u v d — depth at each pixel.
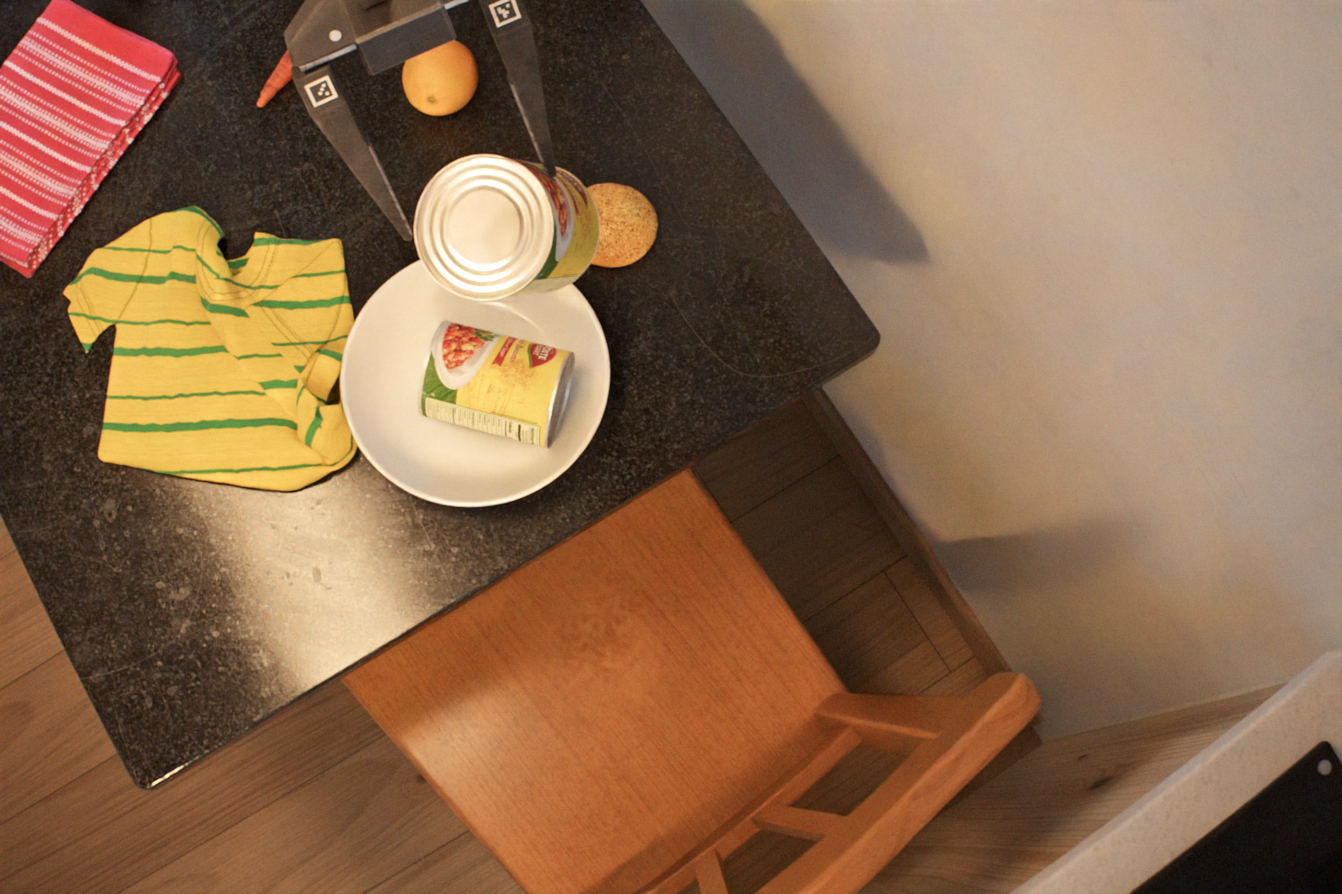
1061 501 1.352
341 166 1.207
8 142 1.195
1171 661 1.306
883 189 1.335
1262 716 0.958
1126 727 1.414
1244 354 0.921
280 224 1.191
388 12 0.606
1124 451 1.170
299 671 1.094
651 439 1.151
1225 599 1.135
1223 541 1.088
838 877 0.931
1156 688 1.375
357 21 0.607
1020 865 1.092
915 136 1.207
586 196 0.825
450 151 1.213
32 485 1.125
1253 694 1.119
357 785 1.794
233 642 1.098
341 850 1.771
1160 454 1.112
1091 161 0.970
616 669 1.394
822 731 1.384
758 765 1.374
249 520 1.124
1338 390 0.839
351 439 1.123
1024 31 0.952
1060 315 1.145
